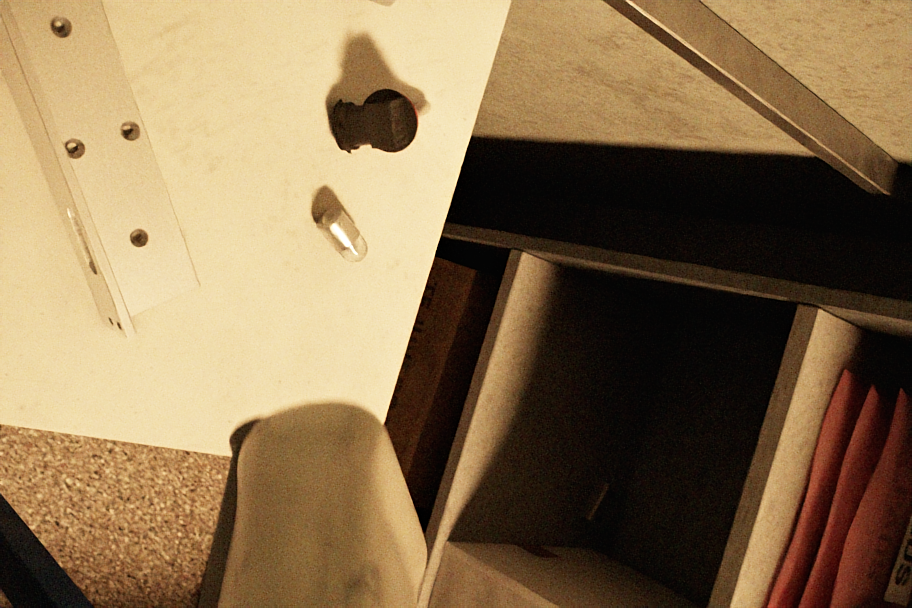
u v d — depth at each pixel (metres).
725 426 1.299
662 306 1.362
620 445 1.358
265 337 0.473
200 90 0.428
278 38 0.448
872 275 1.196
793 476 0.887
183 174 0.430
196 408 0.456
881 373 0.963
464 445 1.162
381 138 0.461
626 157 1.169
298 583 0.060
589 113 1.017
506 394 1.189
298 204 0.471
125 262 0.416
